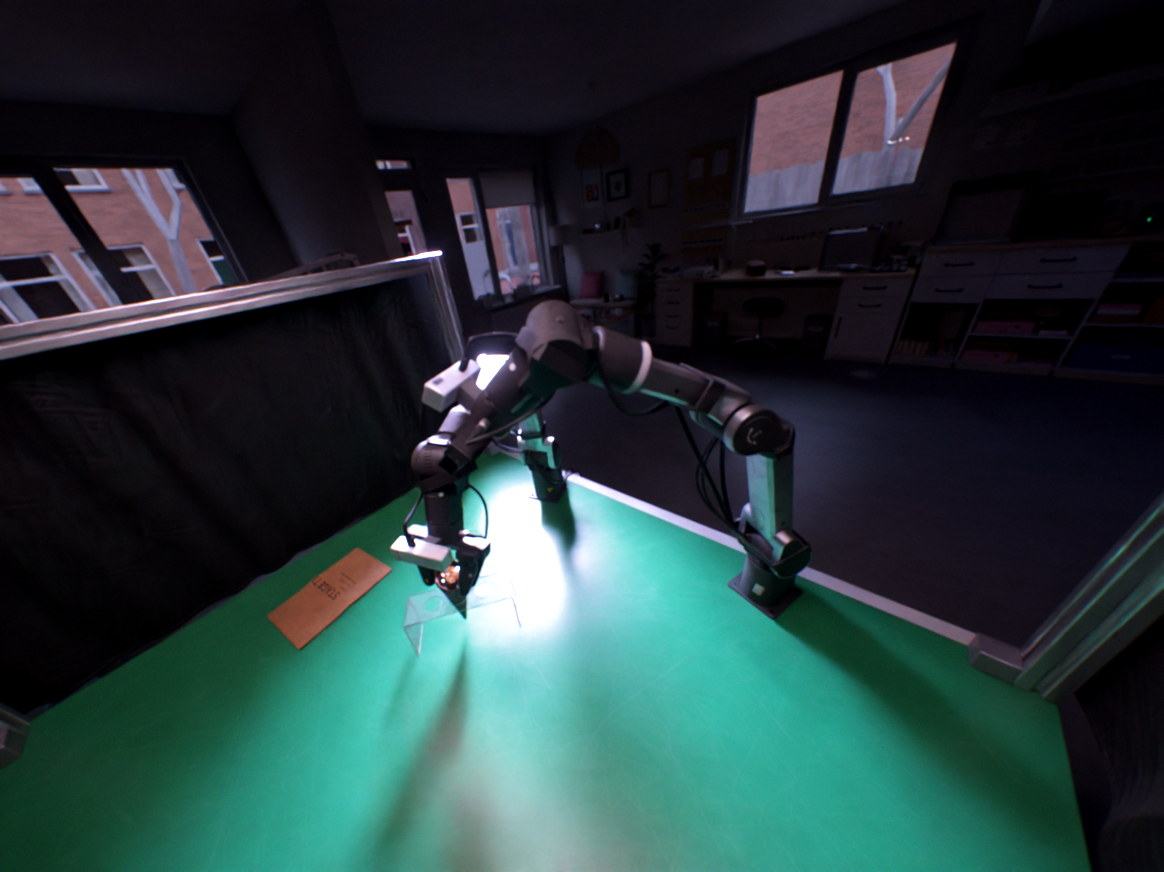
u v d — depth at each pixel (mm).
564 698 560
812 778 449
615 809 448
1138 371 2461
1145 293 2413
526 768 494
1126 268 2455
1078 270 2394
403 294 949
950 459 2094
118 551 689
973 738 461
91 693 675
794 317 4020
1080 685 452
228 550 817
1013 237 2587
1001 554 1556
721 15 2439
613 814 445
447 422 573
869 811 420
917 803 420
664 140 4061
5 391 556
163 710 630
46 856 487
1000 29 2508
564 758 497
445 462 471
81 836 499
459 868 424
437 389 383
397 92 2824
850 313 3208
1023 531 1636
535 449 899
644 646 610
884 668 538
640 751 493
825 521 1831
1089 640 434
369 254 2345
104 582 680
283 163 2546
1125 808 381
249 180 2952
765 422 414
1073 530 1609
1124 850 354
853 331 3250
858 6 2637
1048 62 2452
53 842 498
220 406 738
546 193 5211
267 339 764
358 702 596
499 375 380
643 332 4862
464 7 1926
